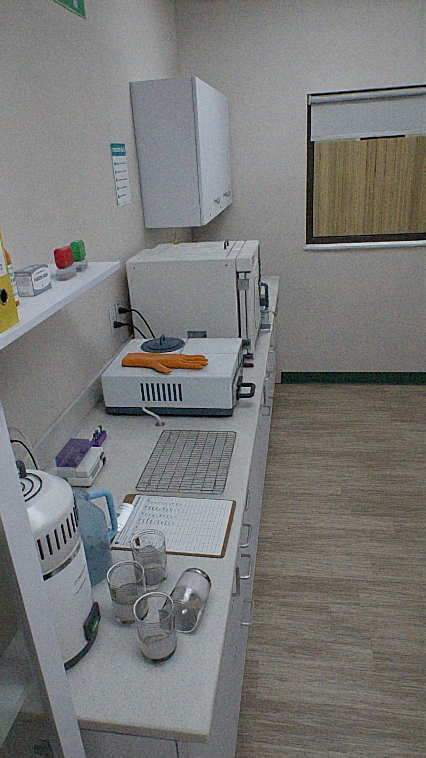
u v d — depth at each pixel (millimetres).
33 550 725
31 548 720
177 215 2749
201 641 1058
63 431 1805
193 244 2658
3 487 650
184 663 1015
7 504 660
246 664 2015
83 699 960
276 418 3820
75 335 1945
